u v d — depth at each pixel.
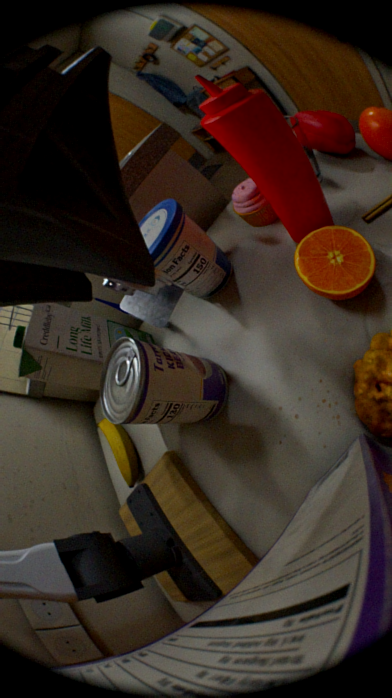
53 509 0.234
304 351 0.162
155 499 0.224
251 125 0.066
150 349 0.158
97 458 0.388
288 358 0.172
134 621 0.105
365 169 0.111
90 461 0.370
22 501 0.205
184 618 0.125
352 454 0.085
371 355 0.105
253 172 0.109
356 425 0.115
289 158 0.085
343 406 0.127
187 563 0.150
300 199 0.117
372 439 0.099
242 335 0.213
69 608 0.080
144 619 0.115
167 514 0.205
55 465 0.309
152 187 0.235
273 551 0.052
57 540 0.103
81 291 0.103
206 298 0.261
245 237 0.237
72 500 0.273
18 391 0.360
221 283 0.236
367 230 0.123
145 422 0.157
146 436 0.292
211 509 0.176
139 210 0.254
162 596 0.176
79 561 0.096
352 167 0.124
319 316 0.156
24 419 0.333
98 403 0.448
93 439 0.421
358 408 0.110
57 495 0.262
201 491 0.197
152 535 0.178
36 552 0.079
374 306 0.119
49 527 0.200
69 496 0.276
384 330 0.111
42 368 0.189
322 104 0.423
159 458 0.261
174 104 1.082
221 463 0.194
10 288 0.065
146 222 0.203
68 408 0.441
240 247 0.240
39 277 0.078
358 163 0.116
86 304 0.320
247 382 0.197
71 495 0.281
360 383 0.111
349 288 0.114
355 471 0.058
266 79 0.424
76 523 0.239
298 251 0.147
